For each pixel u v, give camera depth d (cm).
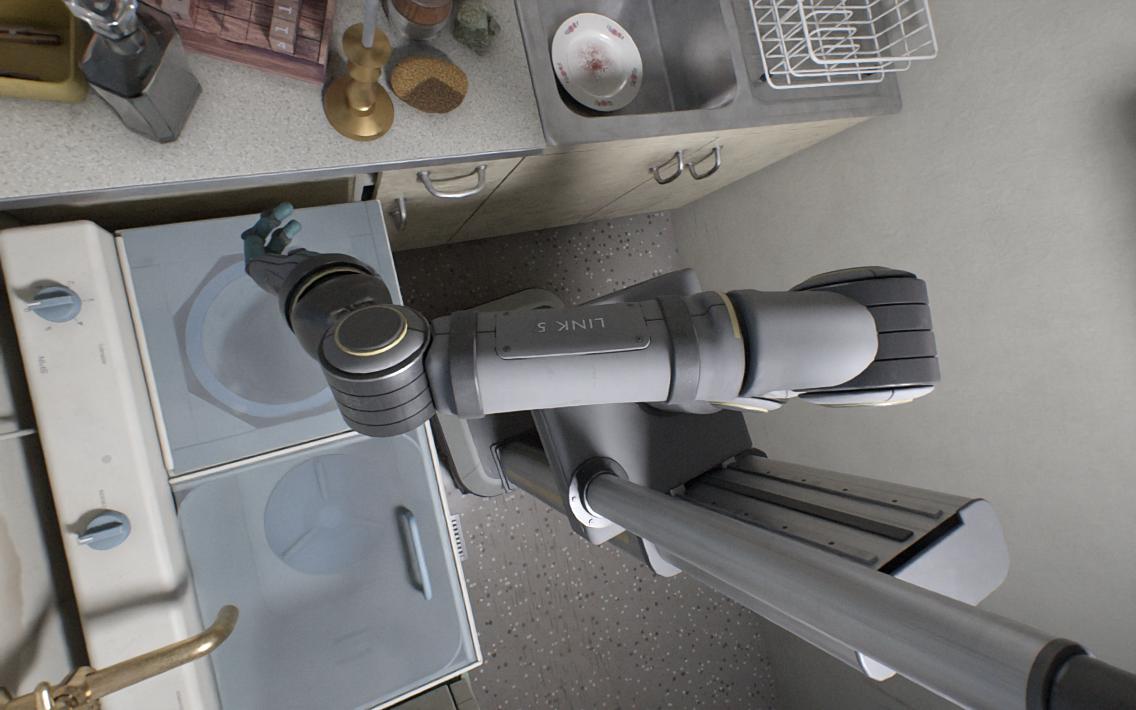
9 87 59.3
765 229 156.4
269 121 71.7
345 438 79.3
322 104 74.2
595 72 108.9
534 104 85.2
